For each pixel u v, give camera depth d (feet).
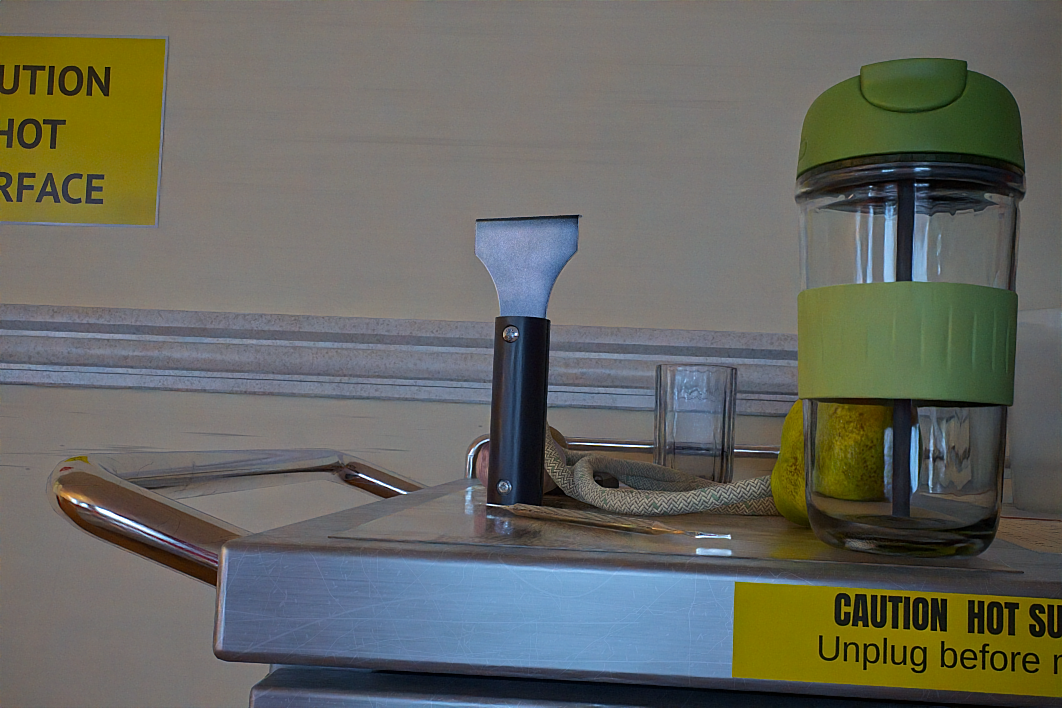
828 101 1.387
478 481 3.089
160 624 3.650
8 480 3.716
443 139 3.729
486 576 1.198
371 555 1.209
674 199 3.670
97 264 3.759
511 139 3.716
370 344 3.647
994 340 1.313
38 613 3.675
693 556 1.261
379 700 1.194
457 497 2.200
